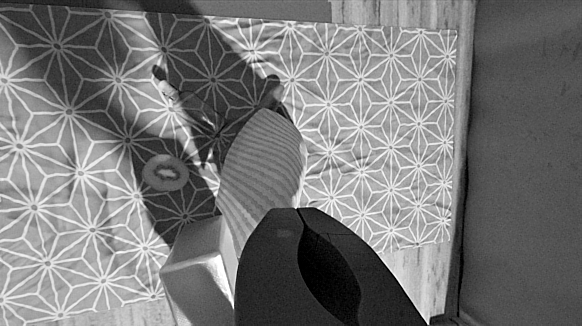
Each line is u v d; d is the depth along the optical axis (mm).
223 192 317
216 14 345
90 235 341
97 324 363
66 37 306
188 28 338
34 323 341
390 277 91
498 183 450
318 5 380
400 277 499
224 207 297
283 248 101
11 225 318
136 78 331
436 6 433
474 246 503
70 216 333
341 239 111
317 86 397
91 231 341
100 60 318
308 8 377
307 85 392
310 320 73
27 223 322
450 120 474
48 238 331
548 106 369
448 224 510
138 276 367
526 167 399
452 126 477
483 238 483
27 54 298
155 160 319
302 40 380
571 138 341
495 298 475
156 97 340
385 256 481
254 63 367
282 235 111
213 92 358
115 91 327
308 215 134
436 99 459
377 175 450
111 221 347
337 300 106
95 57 316
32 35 297
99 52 316
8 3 287
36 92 306
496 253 460
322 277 118
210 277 257
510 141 416
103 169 336
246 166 279
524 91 394
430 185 484
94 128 327
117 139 335
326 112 407
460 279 1539
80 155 324
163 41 333
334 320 74
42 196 322
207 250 265
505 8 406
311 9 378
